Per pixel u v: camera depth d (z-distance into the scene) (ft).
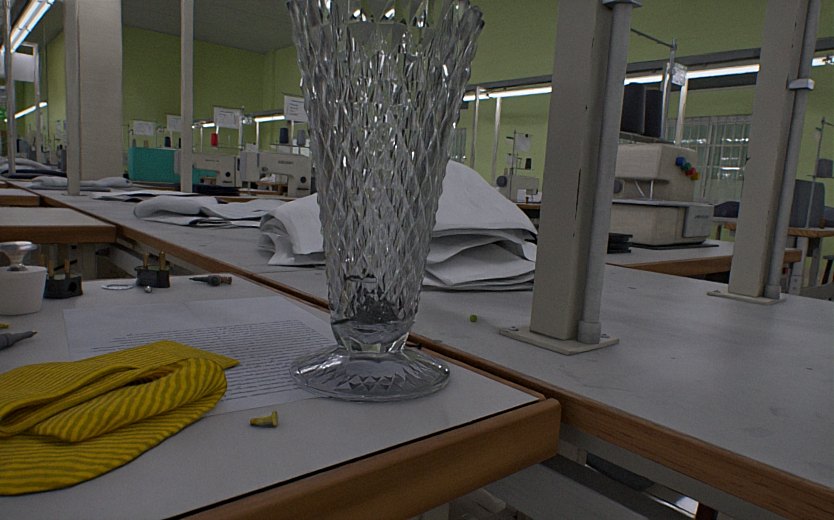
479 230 2.673
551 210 1.674
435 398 1.202
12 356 1.301
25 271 1.661
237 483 0.827
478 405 1.178
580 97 1.583
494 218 2.732
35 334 1.476
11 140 13.580
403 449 0.964
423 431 1.038
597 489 1.253
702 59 17.080
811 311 2.467
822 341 1.925
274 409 1.096
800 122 2.512
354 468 0.891
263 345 1.497
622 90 1.556
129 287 2.093
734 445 1.059
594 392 1.297
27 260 7.451
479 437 1.061
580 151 1.591
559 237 1.656
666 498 5.547
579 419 1.269
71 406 0.955
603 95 1.613
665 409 1.219
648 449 1.146
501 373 1.441
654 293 2.685
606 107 1.568
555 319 1.679
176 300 1.952
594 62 1.563
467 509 4.988
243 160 11.019
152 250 4.139
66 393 0.967
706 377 1.457
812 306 2.592
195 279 2.259
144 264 2.160
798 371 1.559
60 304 1.801
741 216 2.668
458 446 1.026
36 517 0.720
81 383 0.996
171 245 3.433
